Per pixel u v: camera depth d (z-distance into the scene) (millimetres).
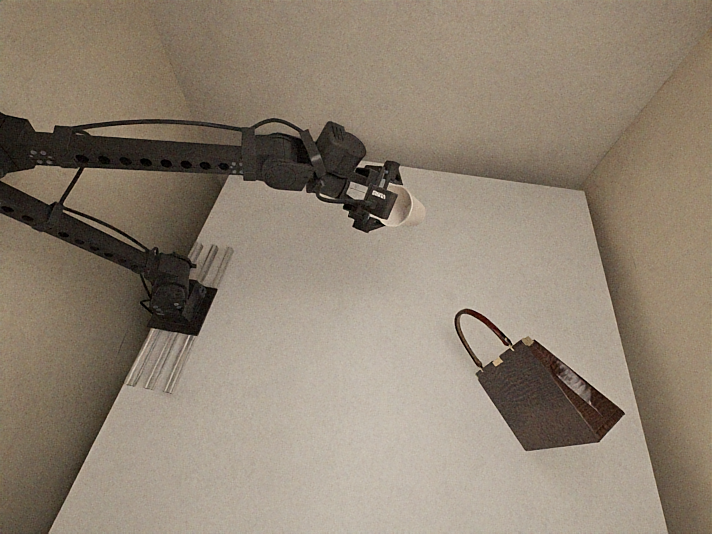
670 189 916
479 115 1143
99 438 781
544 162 1263
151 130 1090
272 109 1232
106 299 993
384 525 710
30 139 468
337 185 596
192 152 518
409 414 822
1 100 660
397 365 882
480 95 1087
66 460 925
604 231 1157
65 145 472
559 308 976
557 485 753
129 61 964
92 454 765
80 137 488
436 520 716
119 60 929
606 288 1013
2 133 450
